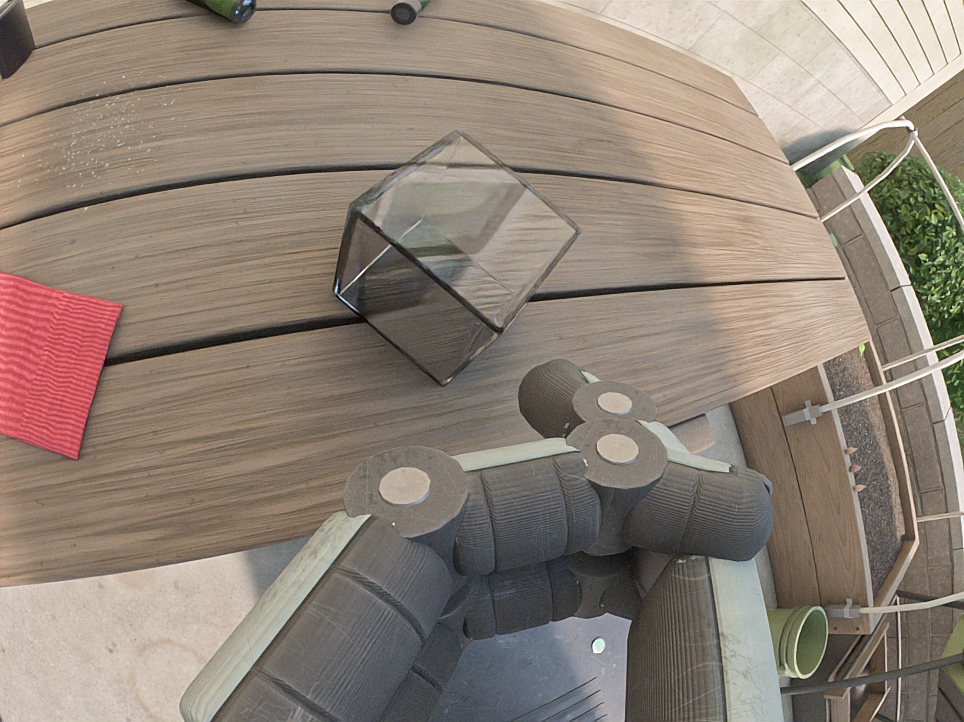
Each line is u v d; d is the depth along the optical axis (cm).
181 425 18.3
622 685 51.3
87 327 16.9
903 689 94.8
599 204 33.5
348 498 7.6
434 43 33.3
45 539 13.7
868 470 93.0
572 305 29.1
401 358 23.6
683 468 8.1
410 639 6.1
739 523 7.2
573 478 8.1
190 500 17.5
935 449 96.3
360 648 5.4
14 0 12.9
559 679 48.7
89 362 16.7
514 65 36.2
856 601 77.8
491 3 39.6
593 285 30.5
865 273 113.9
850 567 80.3
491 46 36.1
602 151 36.3
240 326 20.8
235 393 19.8
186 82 23.7
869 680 68.2
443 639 8.5
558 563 9.8
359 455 21.3
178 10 24.7
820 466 88.7
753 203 47.1
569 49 41.4
